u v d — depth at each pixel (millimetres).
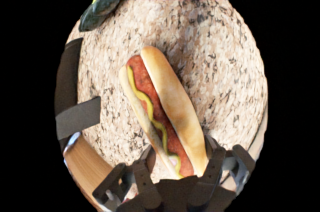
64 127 106
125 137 185
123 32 129
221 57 107
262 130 88
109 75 156
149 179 65
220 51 105
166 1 101
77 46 143
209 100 127
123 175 90
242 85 106
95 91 176
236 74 106
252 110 108
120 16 121
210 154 96
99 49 147
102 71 158
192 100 133
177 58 123
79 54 162
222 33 96
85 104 145
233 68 105
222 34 97
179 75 128
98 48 147
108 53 145
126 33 128
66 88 147
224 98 120
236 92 112
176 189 58
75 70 168
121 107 167
